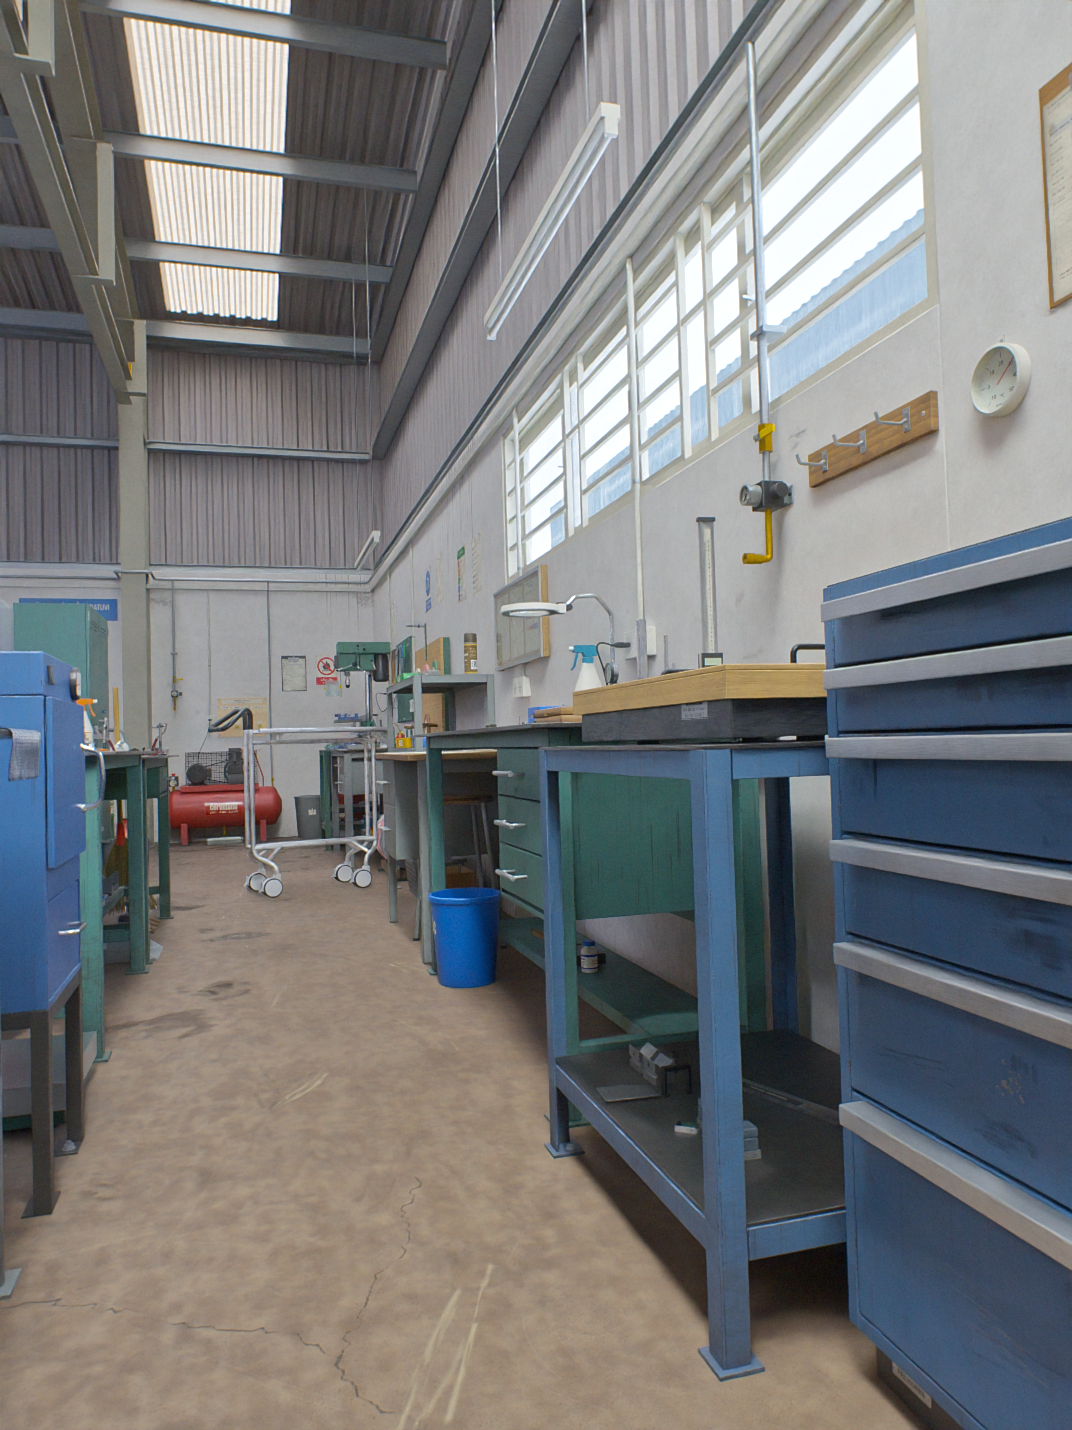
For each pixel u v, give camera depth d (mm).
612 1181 1793
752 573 2331
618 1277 1472
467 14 5690
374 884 5764
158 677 8812
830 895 2043
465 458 5191
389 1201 1740
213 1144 2015
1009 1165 962
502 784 2477
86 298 6239
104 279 5976
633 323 2990
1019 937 944
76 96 5650
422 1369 1267
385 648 8073
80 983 2062
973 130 1599
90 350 8887
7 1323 1396
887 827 1137
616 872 2170
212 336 8954
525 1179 1812
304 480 9385
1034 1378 935
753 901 2203
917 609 1078
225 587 8975
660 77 3114
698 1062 1896
